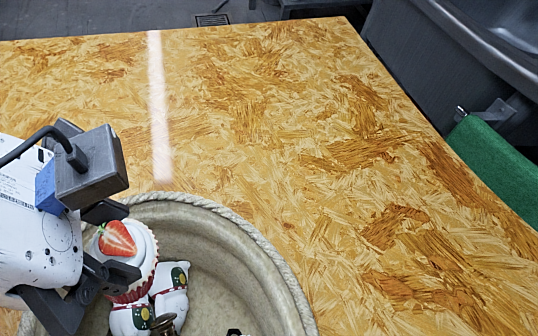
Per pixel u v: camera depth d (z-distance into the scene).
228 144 0.833
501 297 0.623
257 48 1.071
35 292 0.242
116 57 1.076
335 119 0.870
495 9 1.435
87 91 0.980
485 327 0.597
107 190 0.244
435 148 0.803
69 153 0.232
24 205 0.249
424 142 0.815
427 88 1.161
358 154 0.800
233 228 0.490
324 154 0.803
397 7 1.271
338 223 0.696
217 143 0.837
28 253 0.236
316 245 0.669
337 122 0.864
